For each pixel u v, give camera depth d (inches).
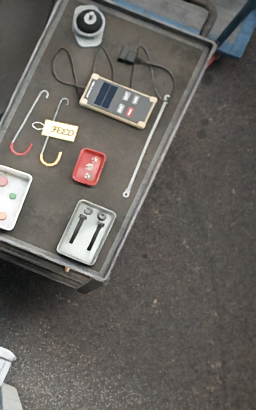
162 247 145.90
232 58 142.67
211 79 148.06
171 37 116.40
